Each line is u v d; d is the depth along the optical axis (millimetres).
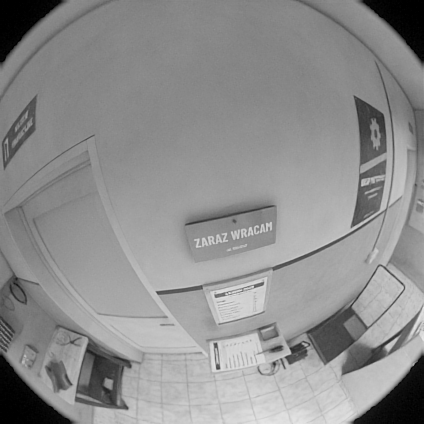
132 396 458
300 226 425
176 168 316
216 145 310
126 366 803
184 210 354
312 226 435
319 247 484
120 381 610
